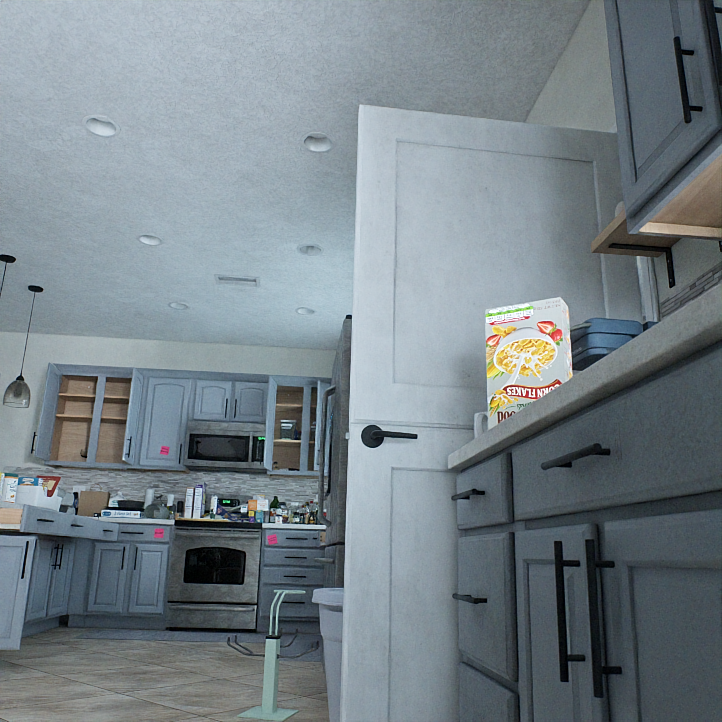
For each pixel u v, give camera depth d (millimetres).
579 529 981
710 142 1247
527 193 2120
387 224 2016
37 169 3852
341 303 5777
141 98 3223
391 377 1887
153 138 3537
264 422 6465
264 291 5562
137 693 3106
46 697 2945
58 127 3461
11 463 6444
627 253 1973
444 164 2109
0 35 2837
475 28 2739
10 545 3486
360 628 1696
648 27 1460
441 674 1699
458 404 1891
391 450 1831
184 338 6840
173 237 4651
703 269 1764
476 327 1972
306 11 2678
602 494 908
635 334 1593
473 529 1619
